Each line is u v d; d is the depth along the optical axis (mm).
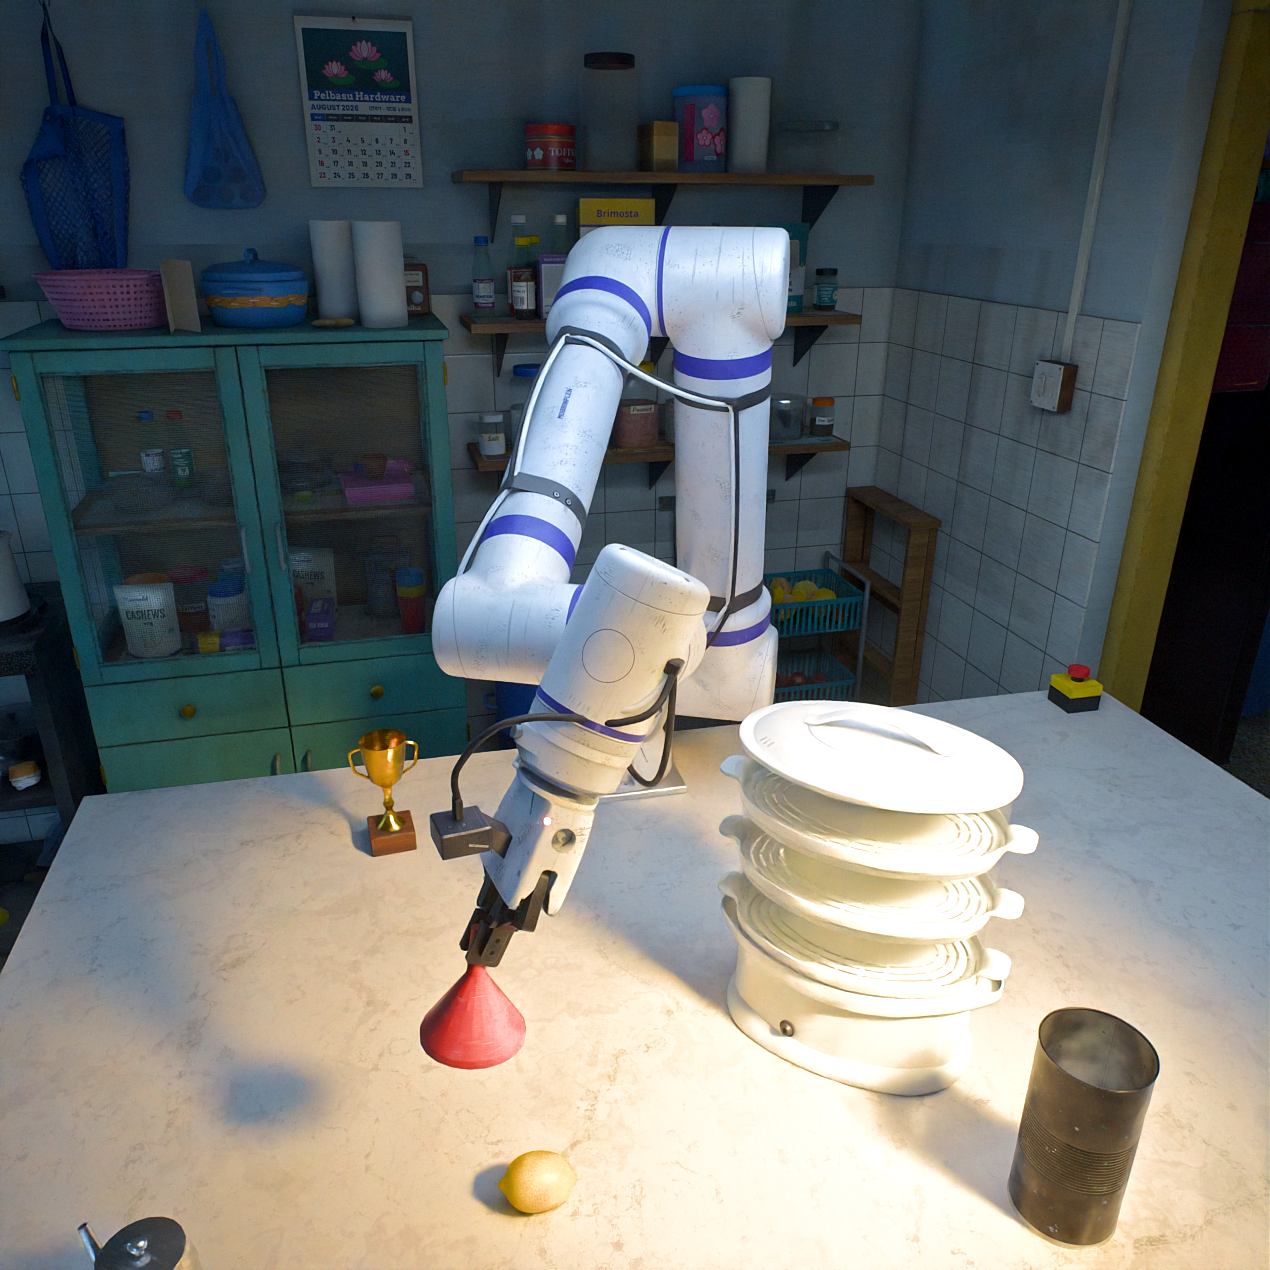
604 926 1387
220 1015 1231
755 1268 941
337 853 1540
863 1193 1013
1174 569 2726
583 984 1283
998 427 2485
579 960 1324
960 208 2562
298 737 2500
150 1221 886
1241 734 3618
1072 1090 899
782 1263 945
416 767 1776
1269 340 2493
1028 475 2391
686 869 1507
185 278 2125
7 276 2348
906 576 2774
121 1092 1124
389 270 2202
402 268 2233
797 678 3135
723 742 1864
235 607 2515
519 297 2450
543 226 2603
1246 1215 993
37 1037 1198
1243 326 2456
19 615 2308
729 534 1440
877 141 2736
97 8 2204
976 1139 1072
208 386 2520
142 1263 848
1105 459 2139
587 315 1213
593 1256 951
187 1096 1119
